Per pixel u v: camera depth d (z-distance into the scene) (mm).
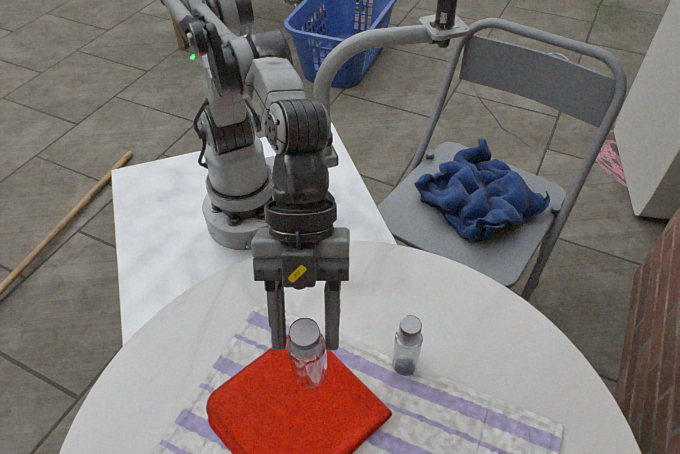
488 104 2321
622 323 1577
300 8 2379
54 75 2536
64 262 1767
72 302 1660
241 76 446
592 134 2171
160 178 1022
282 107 387
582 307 1616
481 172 1288
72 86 2471
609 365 1487
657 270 1448
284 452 626
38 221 1895
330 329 449
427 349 728
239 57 441
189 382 701
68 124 2277
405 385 688
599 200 1918
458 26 780
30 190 2004
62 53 2674
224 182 820
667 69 1735
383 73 2501
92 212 1921
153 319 767
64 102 2386
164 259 888
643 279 1563
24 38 2779
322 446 630
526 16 2848
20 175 2061
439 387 686
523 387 689
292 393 675
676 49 1689
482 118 2254
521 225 1233
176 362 721
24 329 1598
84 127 2260
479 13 2881
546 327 748
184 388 696
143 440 651
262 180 848
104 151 2150
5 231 1866
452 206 1209
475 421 655
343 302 782
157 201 981
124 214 960
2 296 1681
